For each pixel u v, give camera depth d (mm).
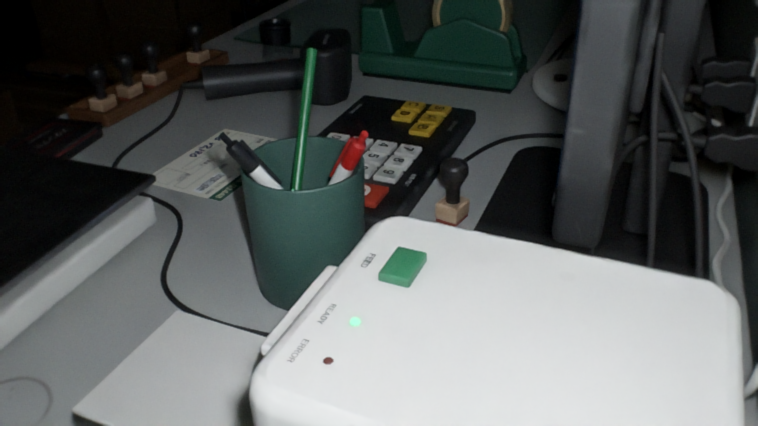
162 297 468
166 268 492
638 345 238
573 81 296
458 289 268
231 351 362
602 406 214
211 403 330
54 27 2840
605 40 281
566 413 212
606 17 276
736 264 490
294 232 416
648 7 324
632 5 271
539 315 253
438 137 641
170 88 804
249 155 415
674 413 211
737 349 237
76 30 2806
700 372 226
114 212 509
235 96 797
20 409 380
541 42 951
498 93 791
